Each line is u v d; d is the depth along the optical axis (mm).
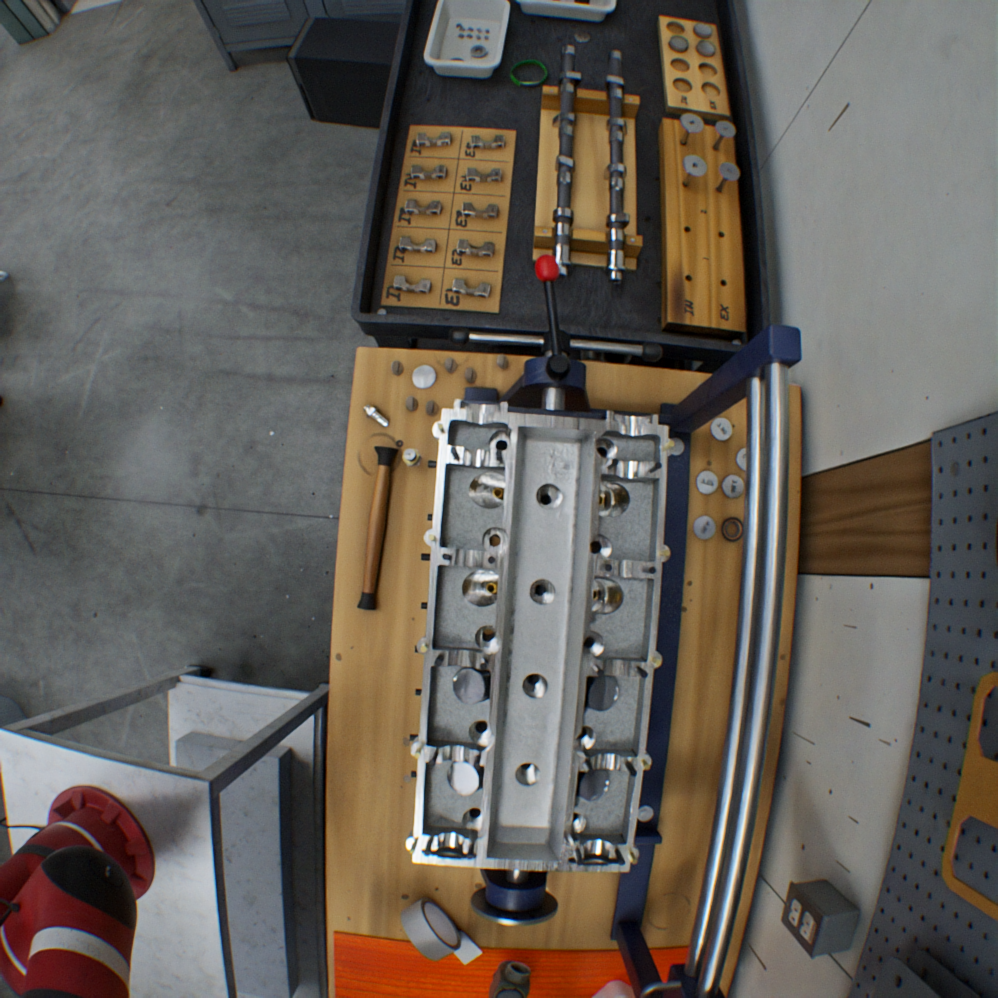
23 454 1872
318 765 1602
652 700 924
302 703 1501
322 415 1880
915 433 668
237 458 1870
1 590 1836
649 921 906
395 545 953
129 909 563
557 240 1045
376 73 1652
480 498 739
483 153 1130
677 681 938
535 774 739
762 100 1110
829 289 892
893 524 712
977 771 426
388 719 934
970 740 446
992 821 389
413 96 1146
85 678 1816
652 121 1142
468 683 691
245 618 1834
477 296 1107
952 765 502
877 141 706
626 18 1165
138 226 1933
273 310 1906
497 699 670
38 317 1910
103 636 1827
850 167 792
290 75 1979
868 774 684
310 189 1939
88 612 1833
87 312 1910
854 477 819
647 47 1158
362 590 933
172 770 919
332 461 1870
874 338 764
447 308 1105
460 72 1130
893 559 705
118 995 436
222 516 1857
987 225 506
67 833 777
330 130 1957
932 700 558
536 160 1133
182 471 1868
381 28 1614
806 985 681
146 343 1900
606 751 686
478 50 1151
